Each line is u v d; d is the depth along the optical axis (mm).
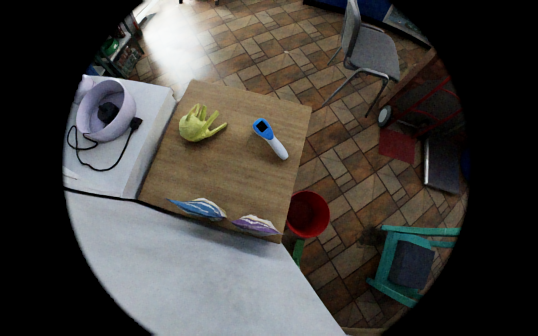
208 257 280
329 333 142
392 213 1354
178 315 118
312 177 1409
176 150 599
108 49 1281
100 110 522
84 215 243
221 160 595
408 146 1503
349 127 1534
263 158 601
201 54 1695
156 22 1830
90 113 543
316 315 176
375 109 1595
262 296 195
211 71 1641
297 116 646
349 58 1157
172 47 1717
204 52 1703
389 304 1169
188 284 173
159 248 246
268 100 660
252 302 175
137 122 537
